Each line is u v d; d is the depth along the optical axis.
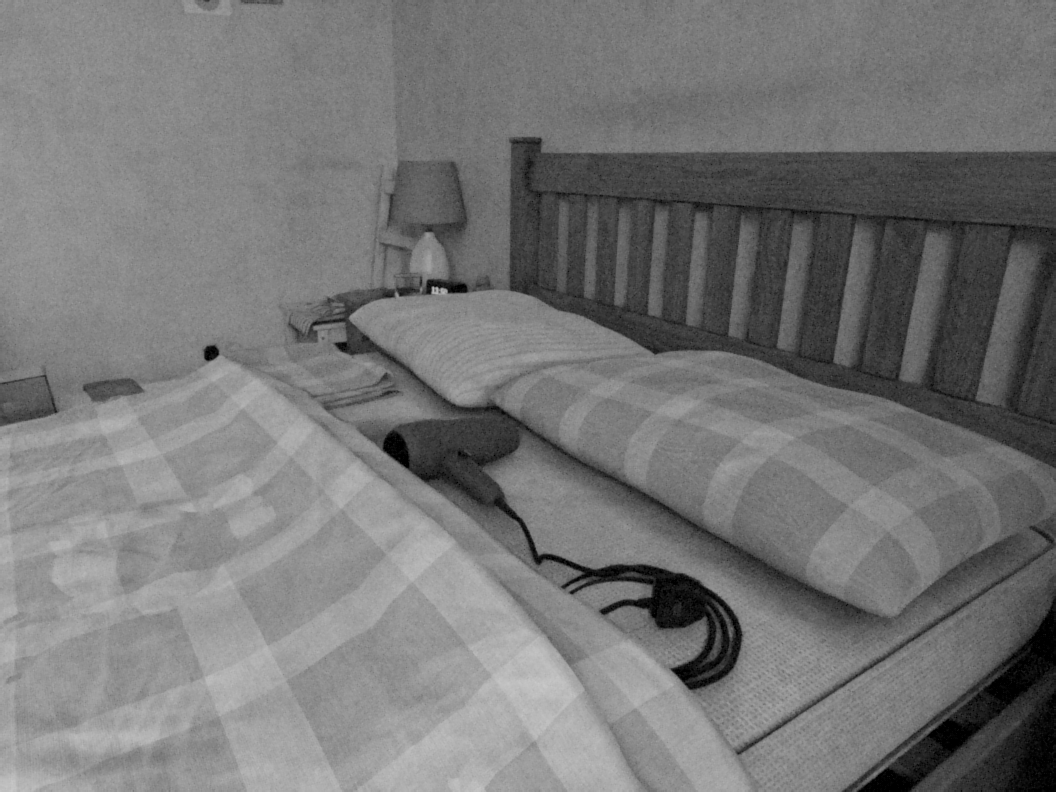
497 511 0.897
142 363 2.329
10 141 1.984
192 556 0.582
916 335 1.120
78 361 2.224
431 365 1.253
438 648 0.424
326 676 0.429
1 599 0.530
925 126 1.058
